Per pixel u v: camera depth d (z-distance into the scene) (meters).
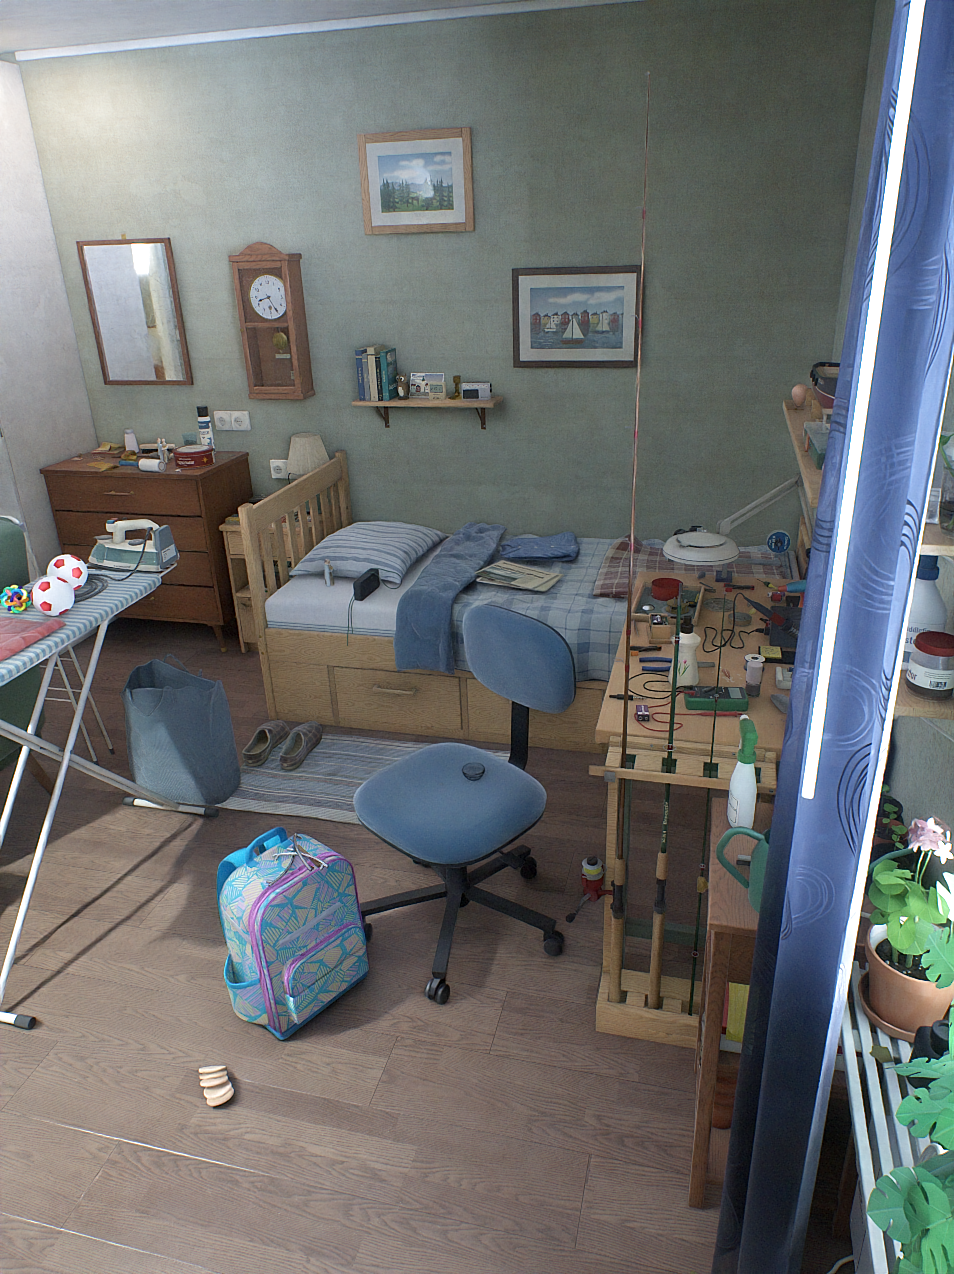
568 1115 1.923
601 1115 1.920
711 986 1.499
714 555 2.186
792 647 2.298
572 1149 1.851
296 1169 1.831
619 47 3.161
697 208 3.303
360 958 2.195
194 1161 1.854
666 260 3.400
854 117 3.073
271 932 2.014
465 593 3.301
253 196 3.688
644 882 2.603
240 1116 1.946
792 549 3.723
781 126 3.136
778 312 3.376
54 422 4.057
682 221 3.333
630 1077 2.004
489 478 3.927
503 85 3.299
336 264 3.716
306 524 3.709
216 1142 1.891
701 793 3.004
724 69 3.110
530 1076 2.015
